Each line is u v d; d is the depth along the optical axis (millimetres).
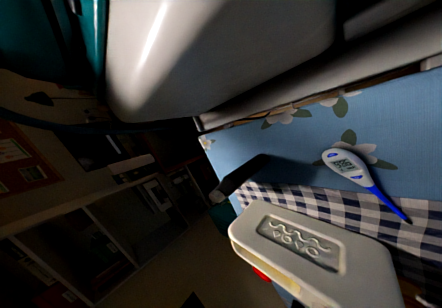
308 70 148
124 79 104
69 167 1151
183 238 1324
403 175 123
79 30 99
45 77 133
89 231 1176
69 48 108
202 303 764
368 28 98
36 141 1047
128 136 1260
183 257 1105
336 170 145
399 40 105
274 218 218
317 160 164
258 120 191
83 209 905
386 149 122
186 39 64
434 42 97
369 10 78
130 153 1473
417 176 118
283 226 200
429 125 101
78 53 127
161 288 906
